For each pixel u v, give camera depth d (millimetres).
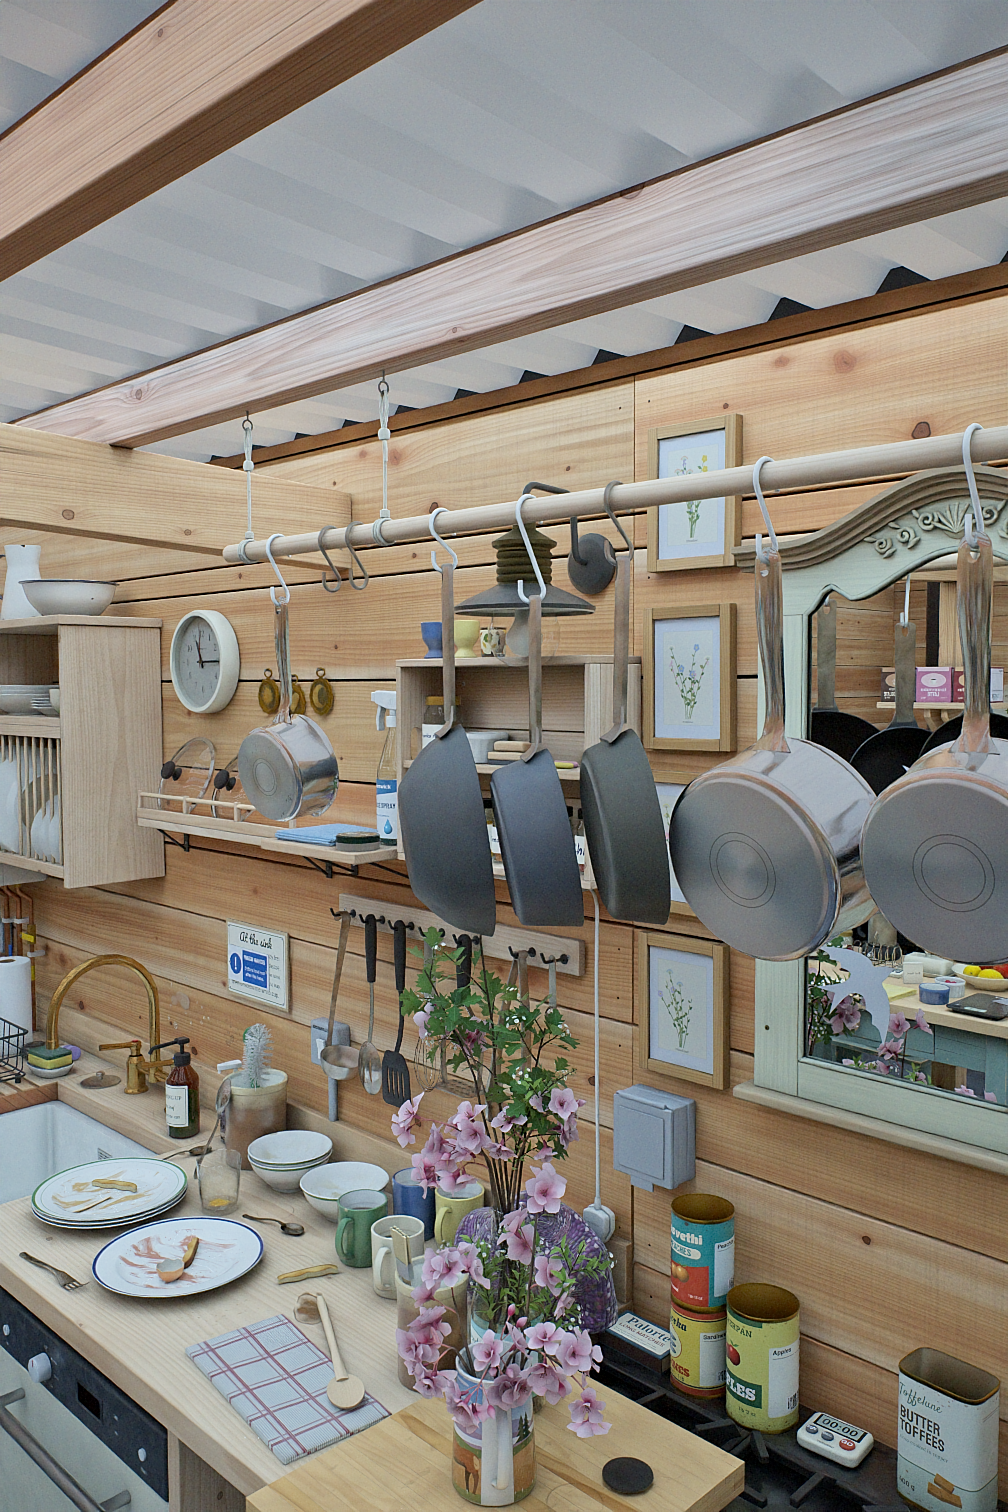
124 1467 1723
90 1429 1787
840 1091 1504
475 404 1956
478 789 1272
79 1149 2667
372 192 1156
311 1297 1804
